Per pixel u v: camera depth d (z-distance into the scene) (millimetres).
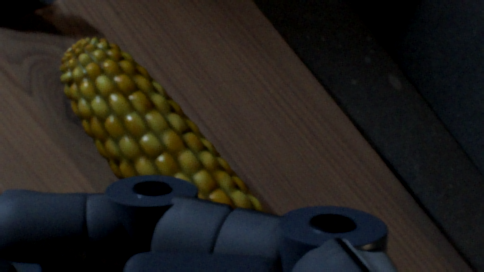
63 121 492
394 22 672
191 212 167
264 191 538
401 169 632
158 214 169
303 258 152
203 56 564
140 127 465
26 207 170
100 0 545
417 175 637
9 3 535
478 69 643
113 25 541
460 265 589
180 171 463
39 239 168
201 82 554
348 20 679
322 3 673
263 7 640
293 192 549
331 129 589
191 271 89
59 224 169
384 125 644
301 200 549
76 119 497
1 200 172
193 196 173
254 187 536
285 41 608
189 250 164
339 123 595
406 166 635
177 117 473
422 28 659
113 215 170
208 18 582
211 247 163
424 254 578
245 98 565
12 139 472
